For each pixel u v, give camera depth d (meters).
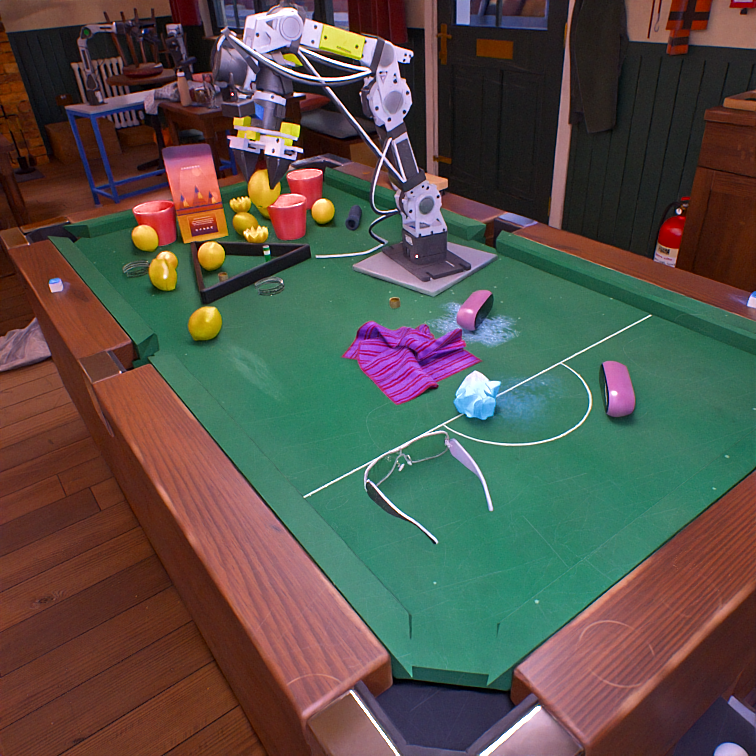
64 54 5.809
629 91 2.723
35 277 1.458
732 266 2.299
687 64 2.485
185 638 1.576
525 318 1.246
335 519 0.827
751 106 2.080
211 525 0.776
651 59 2.594
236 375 1.132
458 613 0.698
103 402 1.017
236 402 1.062
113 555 1.815
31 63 5.691
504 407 1.008
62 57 5.810
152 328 1.300
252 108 1.102
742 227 2.218
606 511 0.811
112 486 2.061
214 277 1.497
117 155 5.867
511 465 0.894
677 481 0.849
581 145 3.022
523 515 0.814
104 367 1.101
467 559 0.760
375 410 1.021
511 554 0.762
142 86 4.965
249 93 1.176
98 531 1.897
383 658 0.616
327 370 1.129
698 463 0.875
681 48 2.425
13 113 5.463
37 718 1.424
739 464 0.813
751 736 0.931
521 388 1.049
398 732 0.558
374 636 0.638
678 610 0.641
